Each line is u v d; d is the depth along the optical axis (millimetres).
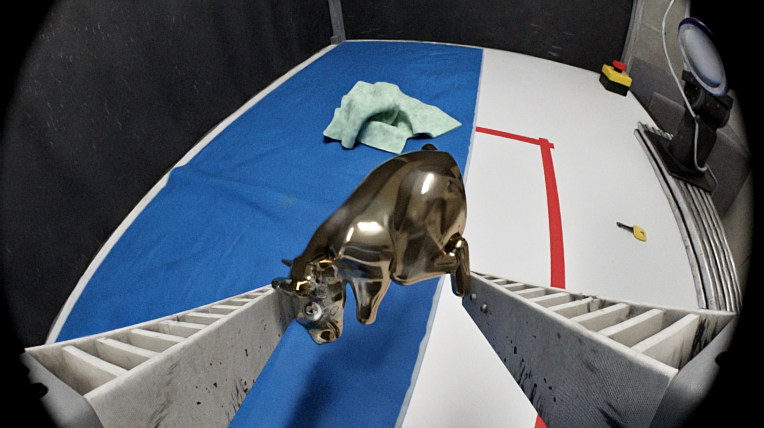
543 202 297
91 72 232
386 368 198
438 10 676
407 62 628
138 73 311
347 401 182
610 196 291
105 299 244
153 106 358
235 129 479
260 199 325
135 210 358
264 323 85
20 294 159
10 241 145
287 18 600
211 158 422
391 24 757
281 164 385
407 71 585
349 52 728
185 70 401
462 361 196
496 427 156
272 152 409
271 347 88
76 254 267
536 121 416
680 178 255
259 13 512
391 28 767
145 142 367
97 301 244
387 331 219
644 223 255
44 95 168
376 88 412
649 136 322
